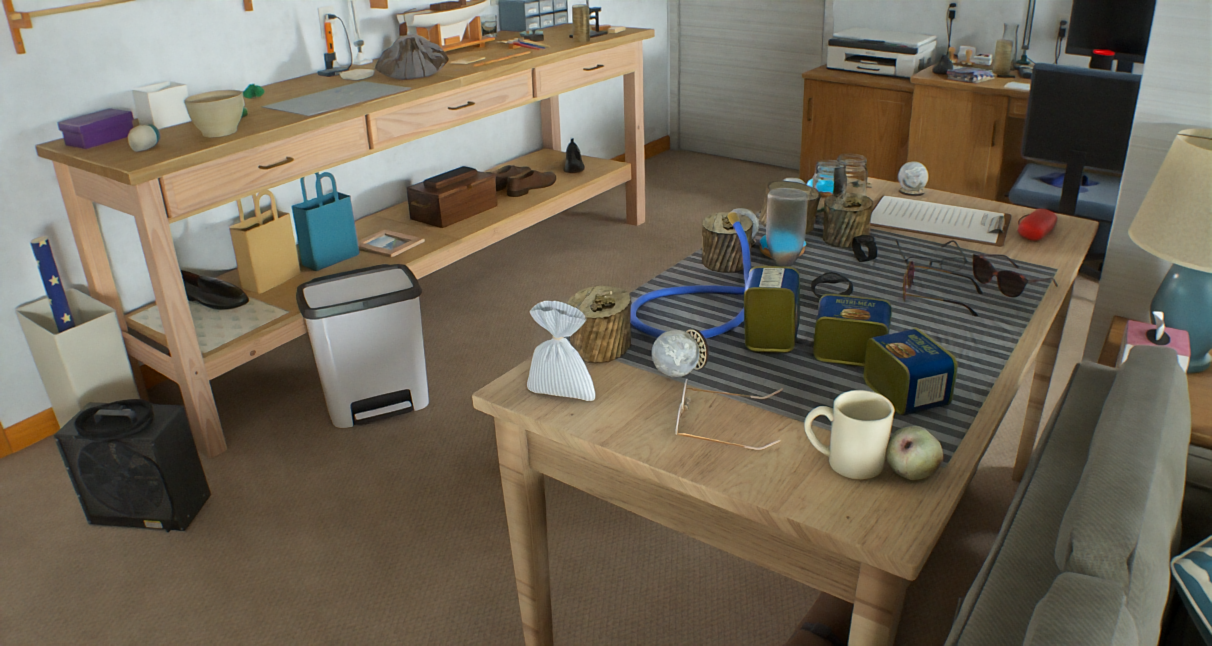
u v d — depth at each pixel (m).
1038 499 1.028
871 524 1.079
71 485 2.411
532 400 1.367
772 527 1.117
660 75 5.045
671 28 4.951
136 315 2.732
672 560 2.114
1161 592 0.876
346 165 3.399
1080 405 1.209
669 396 1.367
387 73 2.893
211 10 2.765
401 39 2.881
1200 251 1.485
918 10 4.113
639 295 1.694
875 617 1.102
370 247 3.154
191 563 2.119
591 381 1.355
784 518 1.099
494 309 3.384
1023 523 0.991
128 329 2.808
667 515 1.284
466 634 1.912
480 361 3.022
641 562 2.111
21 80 2.340
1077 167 2.988
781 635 1.882
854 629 1.132
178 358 2.379
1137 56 3.443
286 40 3.030
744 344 1.508
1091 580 0.818
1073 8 3.540
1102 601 0.785
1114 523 0.886
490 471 2.458
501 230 3.404
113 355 2.419
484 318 3.317
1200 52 1.624
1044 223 1.902
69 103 2.469
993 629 0.848
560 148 4.308
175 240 2.876
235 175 2.351
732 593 2.005
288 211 3.230
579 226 4.157
